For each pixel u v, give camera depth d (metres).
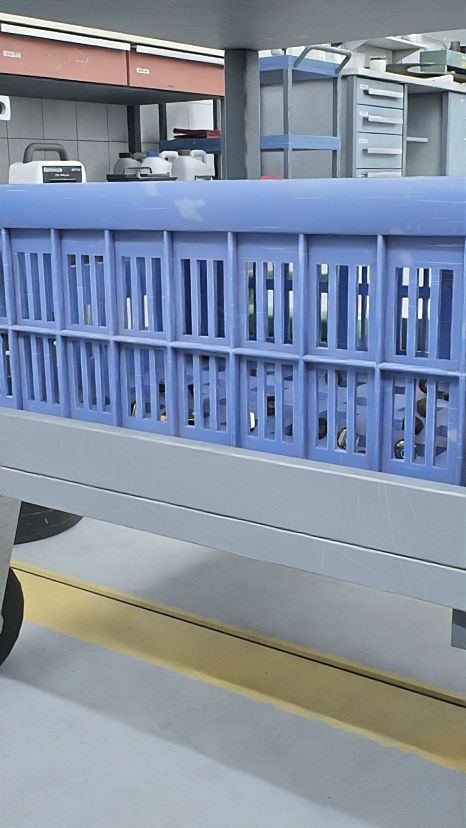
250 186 0.473
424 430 0.609
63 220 0.550
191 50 3.679
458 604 0.426
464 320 0.425
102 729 0.661
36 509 1.002
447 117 5.704
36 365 0.598
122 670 0.741
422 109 5.824
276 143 4.071
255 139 0.999
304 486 0.461
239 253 0.494
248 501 0.483
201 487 0.499
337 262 0.462
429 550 0.429
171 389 0.531
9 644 0.737
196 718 0.673
